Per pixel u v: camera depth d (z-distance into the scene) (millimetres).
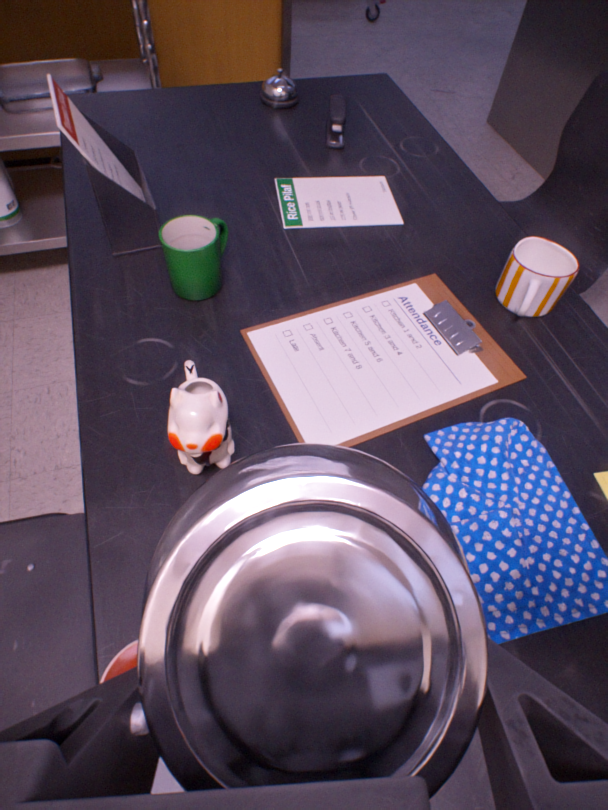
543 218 1414
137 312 720
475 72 3088
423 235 870
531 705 105
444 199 938
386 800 66
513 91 2481
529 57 2339
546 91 2287
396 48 3221
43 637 737
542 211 1420
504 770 101
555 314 777
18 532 818
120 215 737
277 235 843
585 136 1295
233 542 109
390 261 824
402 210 909
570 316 776
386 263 820
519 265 717
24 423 1454
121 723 101
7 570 786
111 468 577
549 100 2282
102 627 480
